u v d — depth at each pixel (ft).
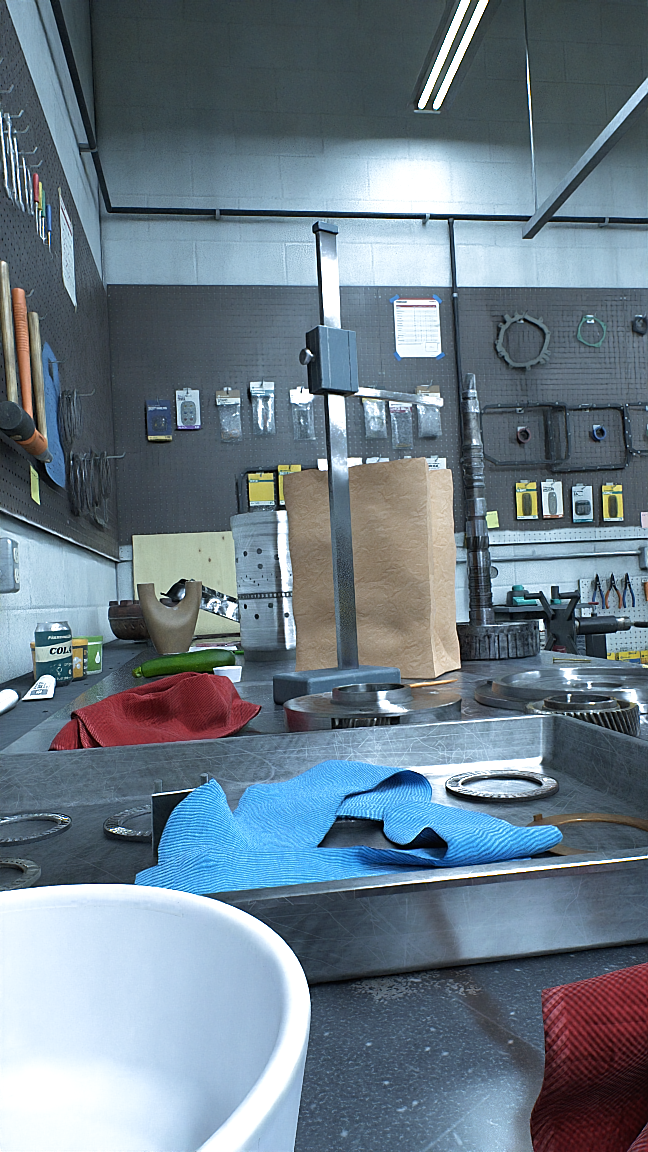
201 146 11.360
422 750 1.890
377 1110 0.684
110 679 4.917
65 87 8.602
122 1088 0.669
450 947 0.915
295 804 1.553
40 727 3.040
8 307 4.688
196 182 11.334
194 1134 0.610
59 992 0.708
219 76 11.428
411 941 0.906
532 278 12.045
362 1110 0.685
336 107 11.670
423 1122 0.665
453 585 4.437
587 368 12.063
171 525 11.079
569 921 0.934
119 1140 0.621
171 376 11.138
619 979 0.594
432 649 4.014
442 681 3.752
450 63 10.441
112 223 11.144
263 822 1.499
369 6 11.789
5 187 4.757
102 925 0.716
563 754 1.863
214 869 1.154
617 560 12.117
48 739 2.746
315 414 11.425
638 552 12.088
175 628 7.173
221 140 11.405
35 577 5.948
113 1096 0.665
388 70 11.803
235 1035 0.608
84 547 8.385
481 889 0.910
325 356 3.356
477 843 1.174
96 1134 0.630
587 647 10.047
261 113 11.502
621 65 12.362
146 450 11.058
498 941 0.923
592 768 1.720
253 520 5.725
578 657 4.770
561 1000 0.597
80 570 8.029
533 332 11.960
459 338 11.649
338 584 3.386
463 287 11.809
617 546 12.123
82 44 10.205
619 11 12.384
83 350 8.536
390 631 4.118
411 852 1.201
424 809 1.506
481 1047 0.770
